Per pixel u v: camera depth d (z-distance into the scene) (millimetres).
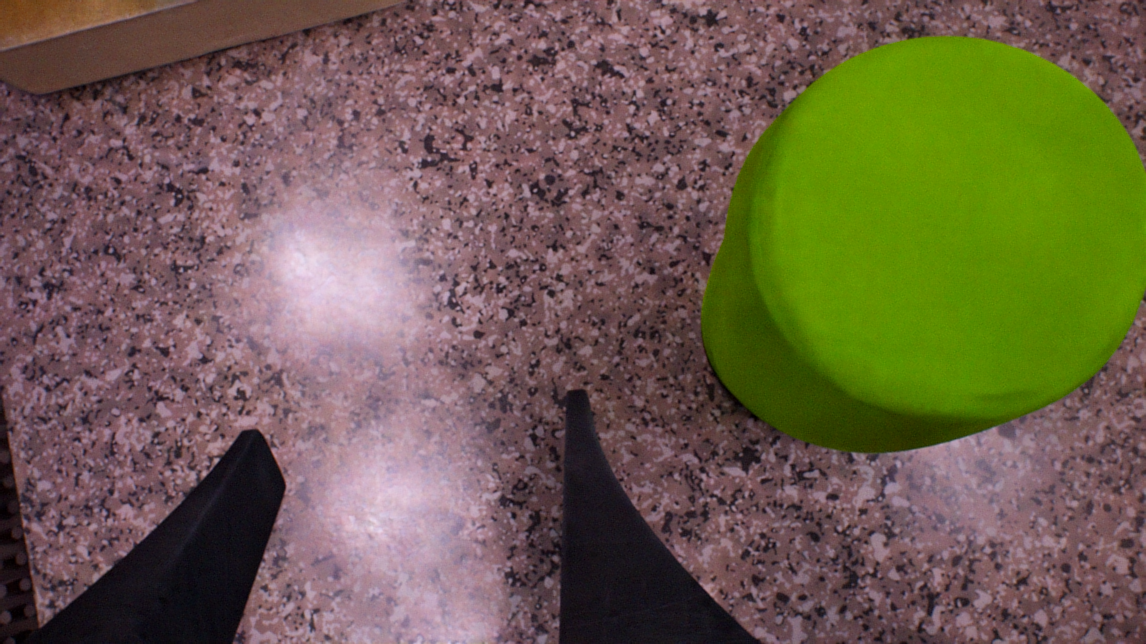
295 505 266
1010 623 242
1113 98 261
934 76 128
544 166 274
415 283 273
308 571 263
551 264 269
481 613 256
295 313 275
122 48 276
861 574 248
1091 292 122
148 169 287
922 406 123
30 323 283
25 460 276
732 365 166
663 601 101
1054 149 126
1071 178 125
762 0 275
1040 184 125
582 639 98
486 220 273
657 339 263
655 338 263
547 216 272
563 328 266
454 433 265
